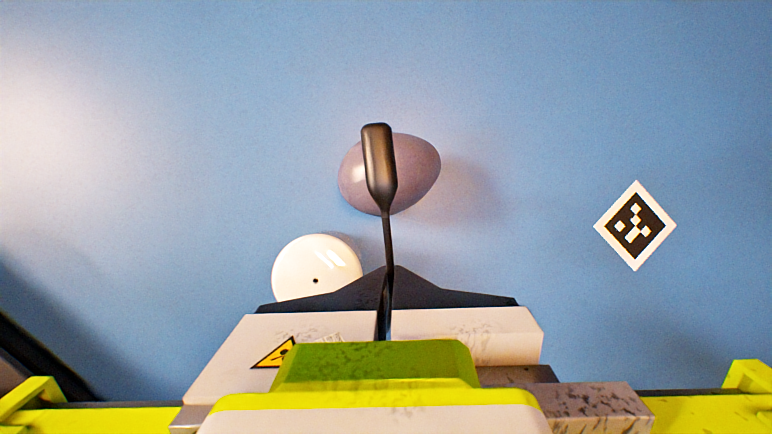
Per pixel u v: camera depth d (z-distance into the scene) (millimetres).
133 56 235
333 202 254
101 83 233
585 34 272
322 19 248
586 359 282
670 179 285
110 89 234
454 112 262
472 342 76
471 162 265
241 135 245
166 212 240
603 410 57
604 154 277
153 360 243
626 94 278
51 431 67
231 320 248
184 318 244
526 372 76
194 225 243
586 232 278
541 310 276
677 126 284
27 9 226
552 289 276
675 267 288
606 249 280
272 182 248
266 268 250
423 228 262
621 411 56
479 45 262
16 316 232
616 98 277
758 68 291
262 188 247
